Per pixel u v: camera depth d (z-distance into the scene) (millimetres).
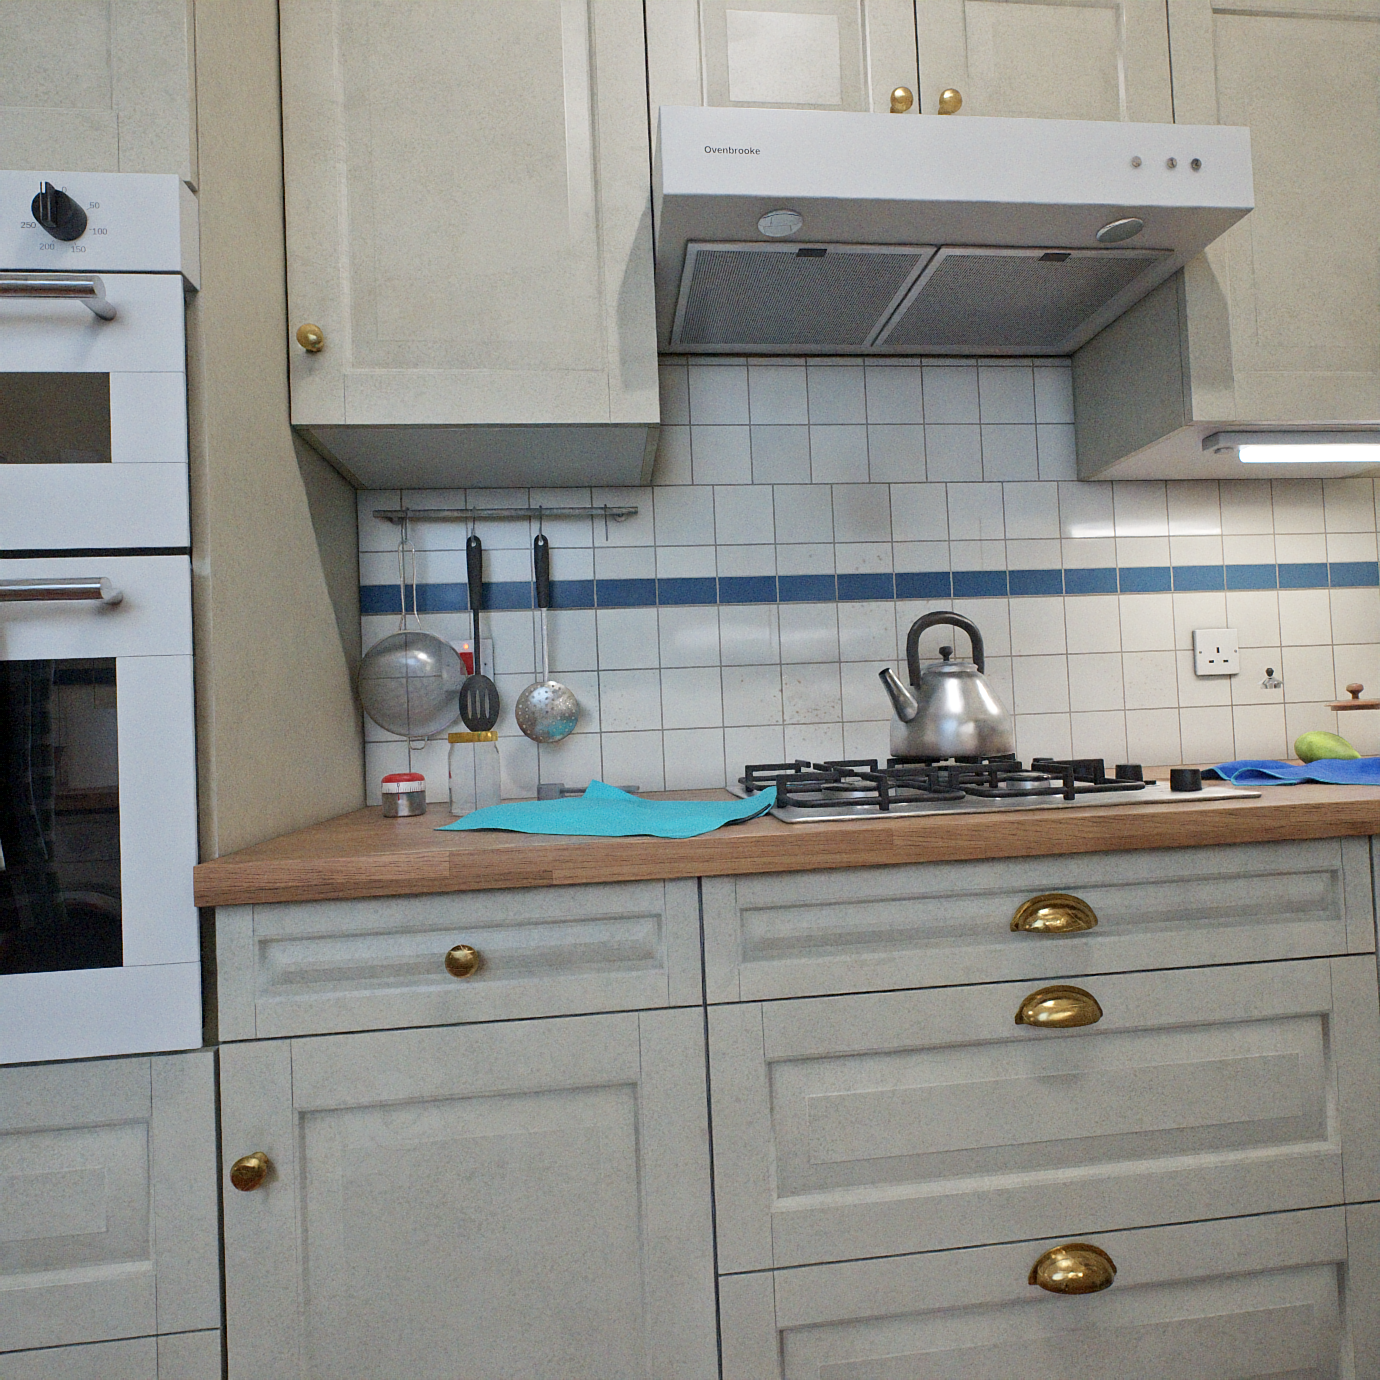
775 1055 929
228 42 1000
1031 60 1280
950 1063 956
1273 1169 987
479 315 1180
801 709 1529
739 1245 918
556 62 1203
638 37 1215
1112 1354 960
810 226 1145
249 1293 864
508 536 1484
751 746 1518
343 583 1368
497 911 903
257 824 997
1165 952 981
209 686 898
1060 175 1118
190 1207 861
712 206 1092
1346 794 1029
